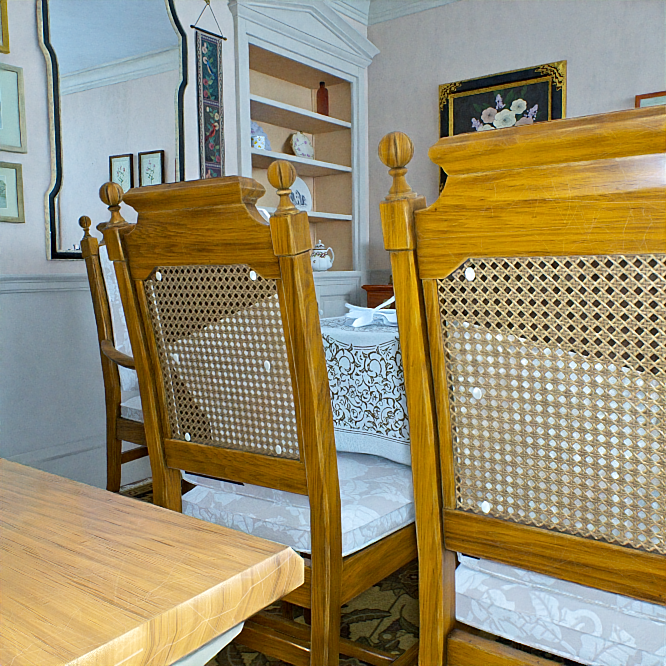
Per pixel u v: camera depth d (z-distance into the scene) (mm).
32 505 331
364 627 1645
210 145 3122
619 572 694
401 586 1855
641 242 596
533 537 745
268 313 979
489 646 812
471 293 720
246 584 252
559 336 705
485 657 806
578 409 687
